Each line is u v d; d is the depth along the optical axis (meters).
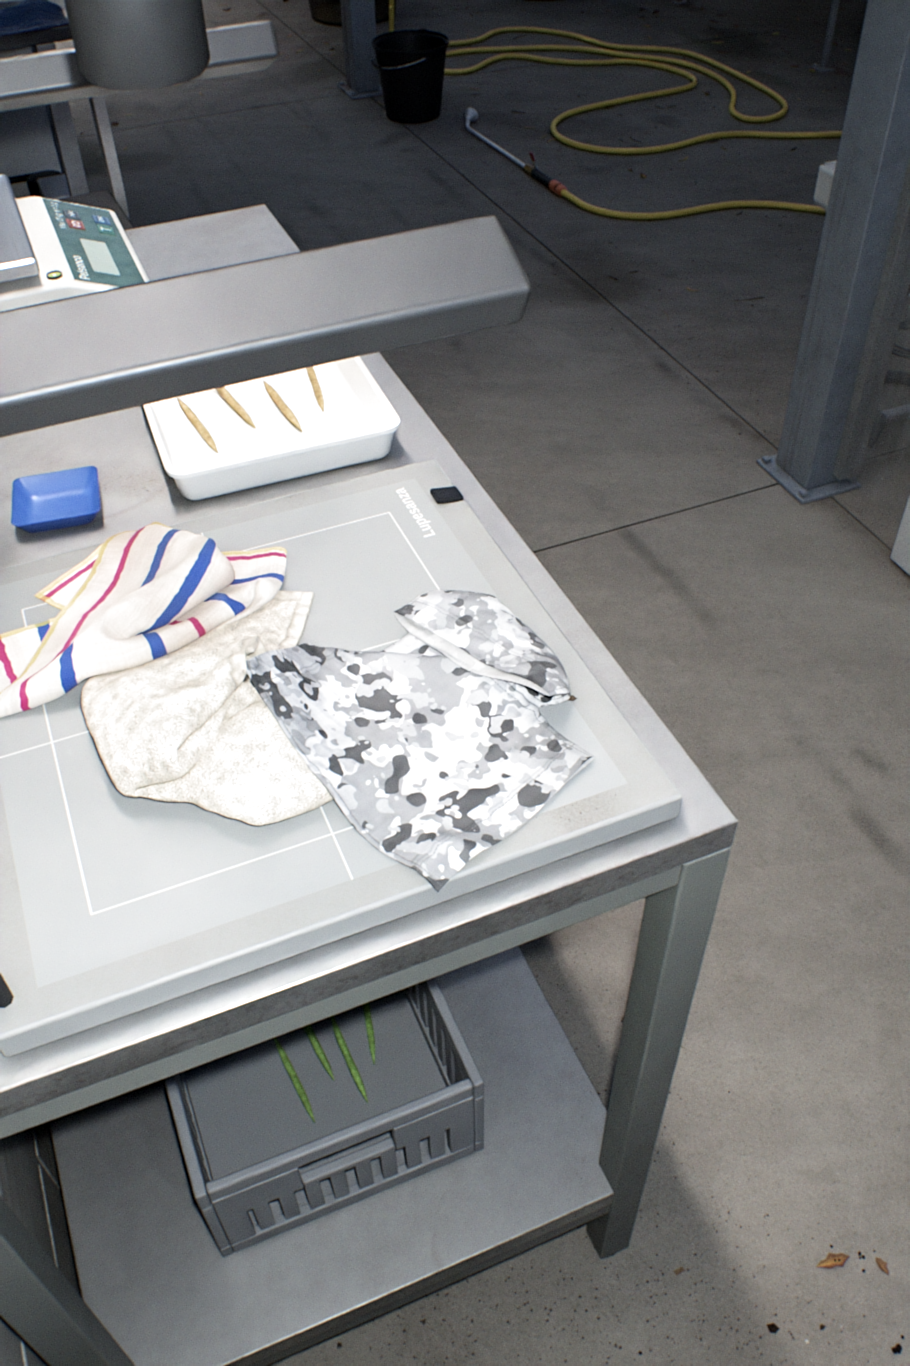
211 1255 1.189
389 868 0.735
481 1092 1.158
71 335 0.438
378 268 0.472
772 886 1.773
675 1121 1.508
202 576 0.886
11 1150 1.165
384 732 0.797
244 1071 1.325
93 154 4.108
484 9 5.393
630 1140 1.132
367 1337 1.327
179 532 0.960
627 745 0.807
